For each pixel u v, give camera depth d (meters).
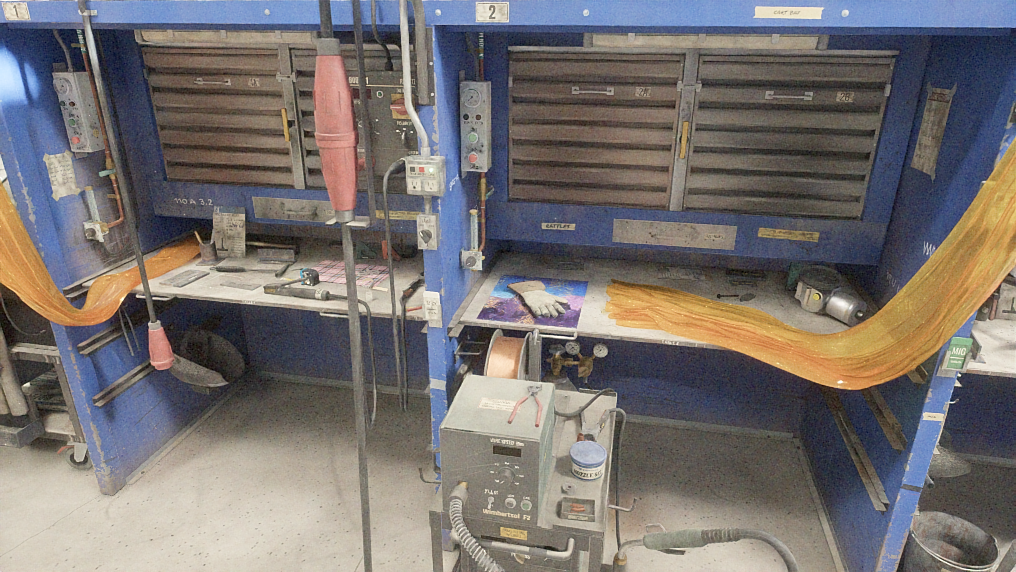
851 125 2.092
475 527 1.691
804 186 2.191
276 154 2.556
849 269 2.537
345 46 2.325
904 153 2.076
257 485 2.733
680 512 2.592
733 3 1.532
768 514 2.584
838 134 2.121
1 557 2.362
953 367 1.723
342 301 2.272
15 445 2.633
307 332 3.401
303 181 2.557
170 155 2.651
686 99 2.153
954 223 1.732
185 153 2.633
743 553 2.394
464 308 2.192
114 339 2.597
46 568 2.316
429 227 1.867
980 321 2.139
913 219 1.990
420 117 1.795
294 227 3.179
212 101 2.522
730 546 2.425
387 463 2.872
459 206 2.102
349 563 2.342
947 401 1.791
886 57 2.018
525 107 2.288
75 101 2.246
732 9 1.537
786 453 2.949
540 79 2.277
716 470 2.836
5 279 2.494
